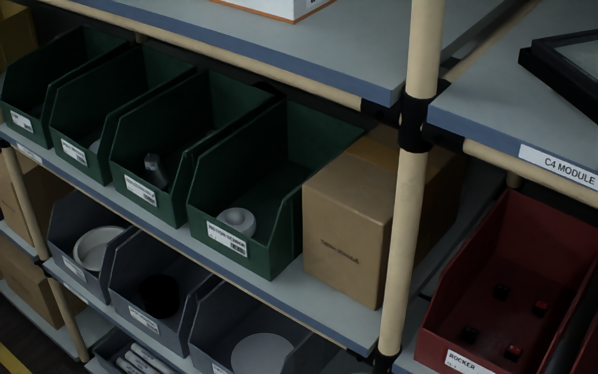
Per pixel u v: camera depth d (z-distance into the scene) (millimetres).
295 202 847
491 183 1032
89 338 1770
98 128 1166
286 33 645
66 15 1600
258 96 1039
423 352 753
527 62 572
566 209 980
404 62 596
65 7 821
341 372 1211
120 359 1679
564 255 825
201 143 919
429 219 857
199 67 1339
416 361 772
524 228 848
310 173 1051
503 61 600
